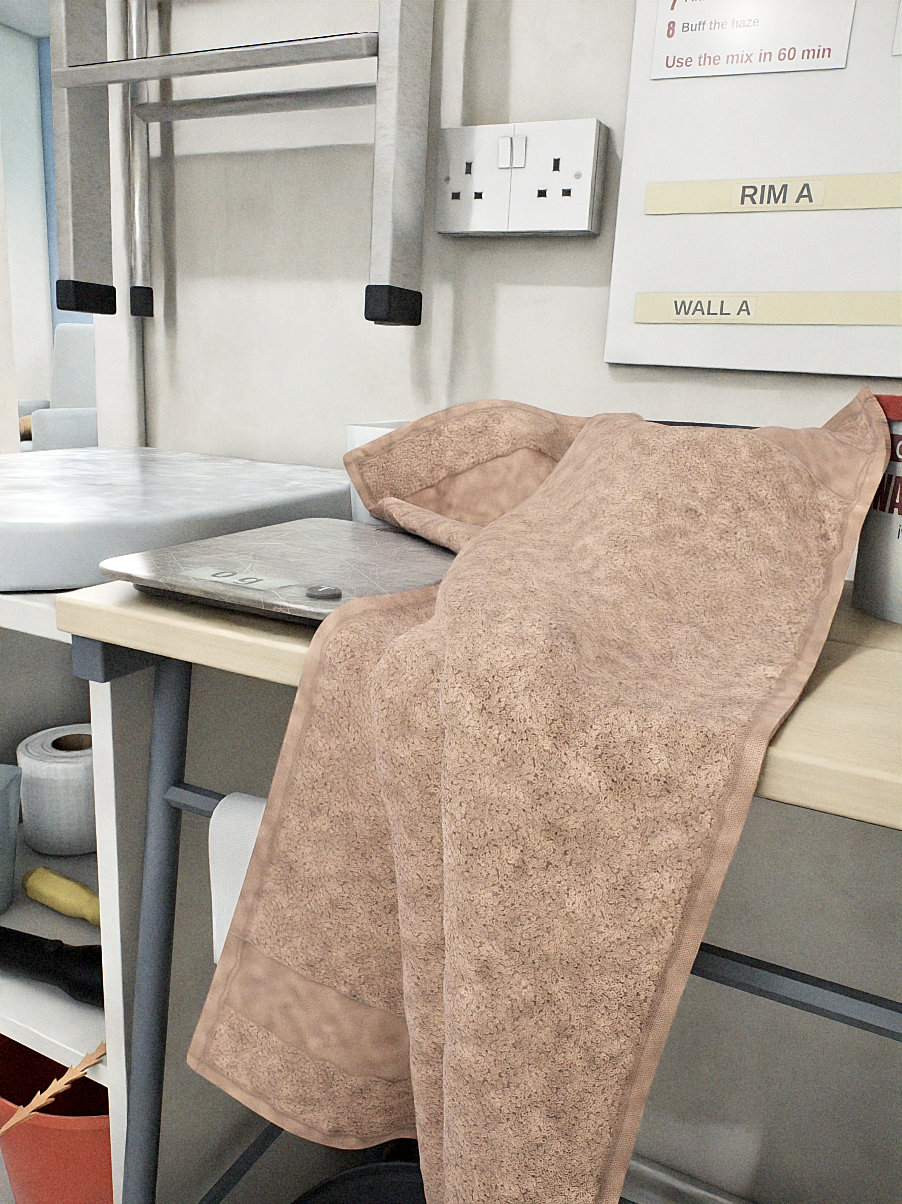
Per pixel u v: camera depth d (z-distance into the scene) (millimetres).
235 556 546
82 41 917
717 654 430
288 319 982
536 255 850
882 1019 416
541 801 373
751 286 764
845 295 734
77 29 910
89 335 4688
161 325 1058
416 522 616
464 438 646
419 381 928
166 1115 702
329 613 443
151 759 593
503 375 888
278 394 1006
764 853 867
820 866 846
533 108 825
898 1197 876
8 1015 710
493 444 638
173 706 584
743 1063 920
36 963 731
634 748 368
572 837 373
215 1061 494
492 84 837
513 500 635
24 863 916
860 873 832
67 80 886
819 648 442
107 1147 772
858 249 724
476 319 888
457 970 378
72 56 910
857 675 446
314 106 870
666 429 535
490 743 376
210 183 991
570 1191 377
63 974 718
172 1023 691
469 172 836
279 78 930
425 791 404
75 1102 976
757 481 505
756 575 472
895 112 696
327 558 554
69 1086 644
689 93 756
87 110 934
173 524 634
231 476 823
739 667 421
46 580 587
